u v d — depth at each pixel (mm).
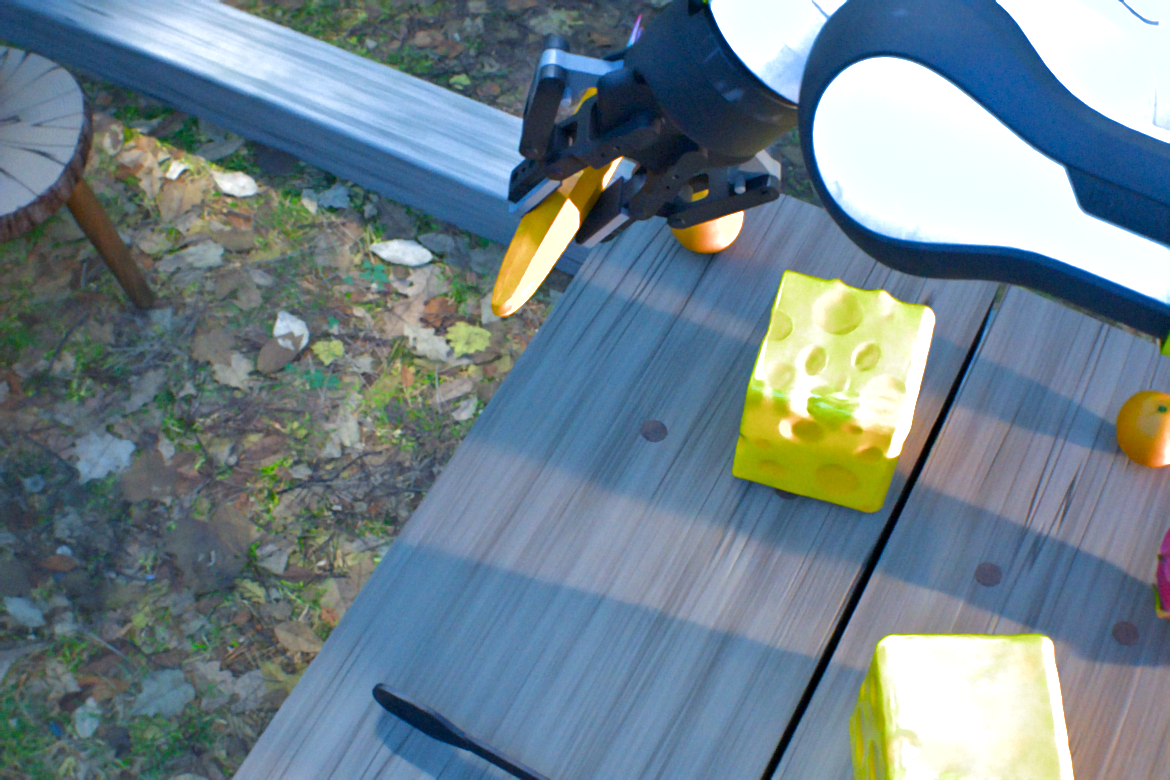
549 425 1173
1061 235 560
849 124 582
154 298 2227
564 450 1162
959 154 564
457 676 1057
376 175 2332
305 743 1024
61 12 2423
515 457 1156
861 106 577
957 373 1219
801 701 1078
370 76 2366
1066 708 1063
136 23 2414
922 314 1109
